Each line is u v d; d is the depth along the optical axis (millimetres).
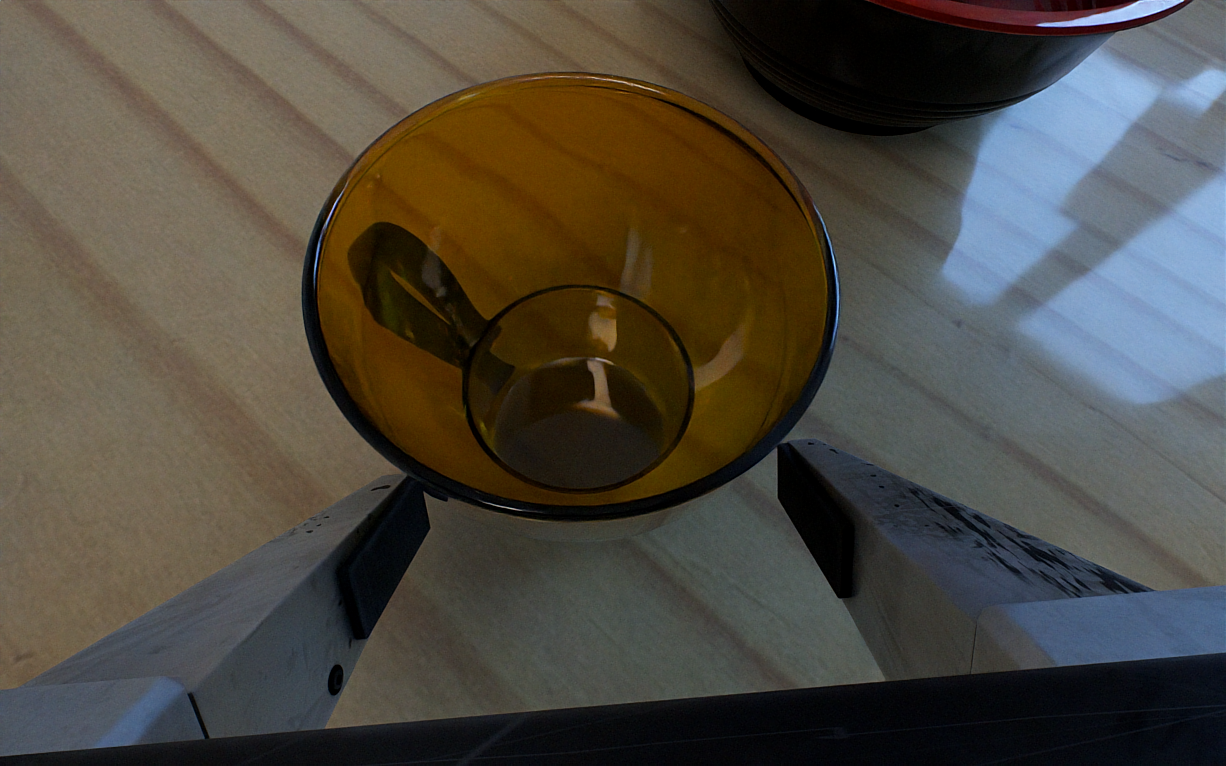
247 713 61
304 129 220
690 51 252
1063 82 261
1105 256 221
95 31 233
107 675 58
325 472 168
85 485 162
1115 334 207
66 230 195
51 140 210
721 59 251
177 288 189
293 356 182
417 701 147
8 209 197
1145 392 198
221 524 161
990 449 186
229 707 59
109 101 219
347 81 231
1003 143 242
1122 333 207
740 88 245
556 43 248
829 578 88
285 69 231
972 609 56
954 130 243
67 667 59
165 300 187
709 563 165
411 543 105
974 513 75
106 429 169
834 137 237
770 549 168
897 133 238
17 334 179
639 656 154
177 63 229
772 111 241
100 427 169
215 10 242
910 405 190
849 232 218
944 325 204
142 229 197
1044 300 211
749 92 244
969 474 182
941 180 231
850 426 186
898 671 71
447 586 158
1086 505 180
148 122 216
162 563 156
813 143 235
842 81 194
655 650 155
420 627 154
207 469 166
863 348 198
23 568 153
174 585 154
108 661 60
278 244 198
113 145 211
